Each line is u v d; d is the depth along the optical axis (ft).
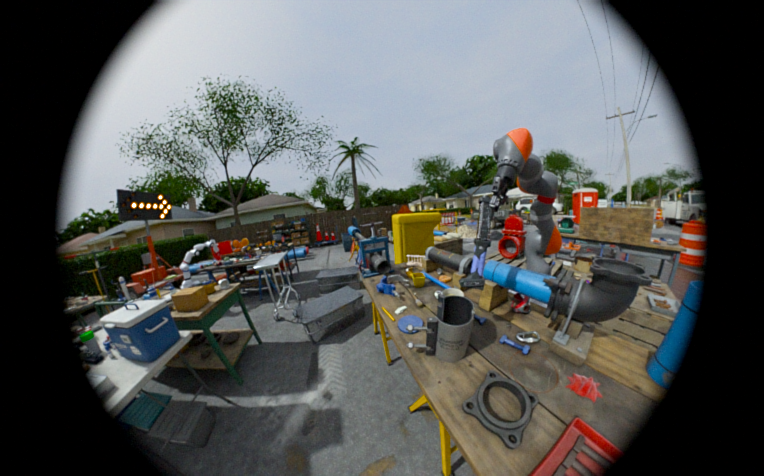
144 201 4.813
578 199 16.277
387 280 3.616
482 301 2.206
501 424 0.543
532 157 1.485
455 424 0.715
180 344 1.328
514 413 0.624
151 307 1.040
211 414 1.291
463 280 1.556
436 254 3.764
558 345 0.940
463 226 21.043
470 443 0.533
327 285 8.334
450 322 1.907
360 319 5.931
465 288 2.882
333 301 5.583
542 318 1.523
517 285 1.687
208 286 3.018
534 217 2.172
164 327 1.165
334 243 24.494
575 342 0.847
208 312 2.336
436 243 11.565
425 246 7.308
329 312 4.884
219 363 2.371
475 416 0.717
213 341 2.217
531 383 0.800
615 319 1.553
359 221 27.787
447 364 1.361
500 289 2.105
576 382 0.540
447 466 0.902
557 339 0.996
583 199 15.466
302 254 16.272
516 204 41.338
